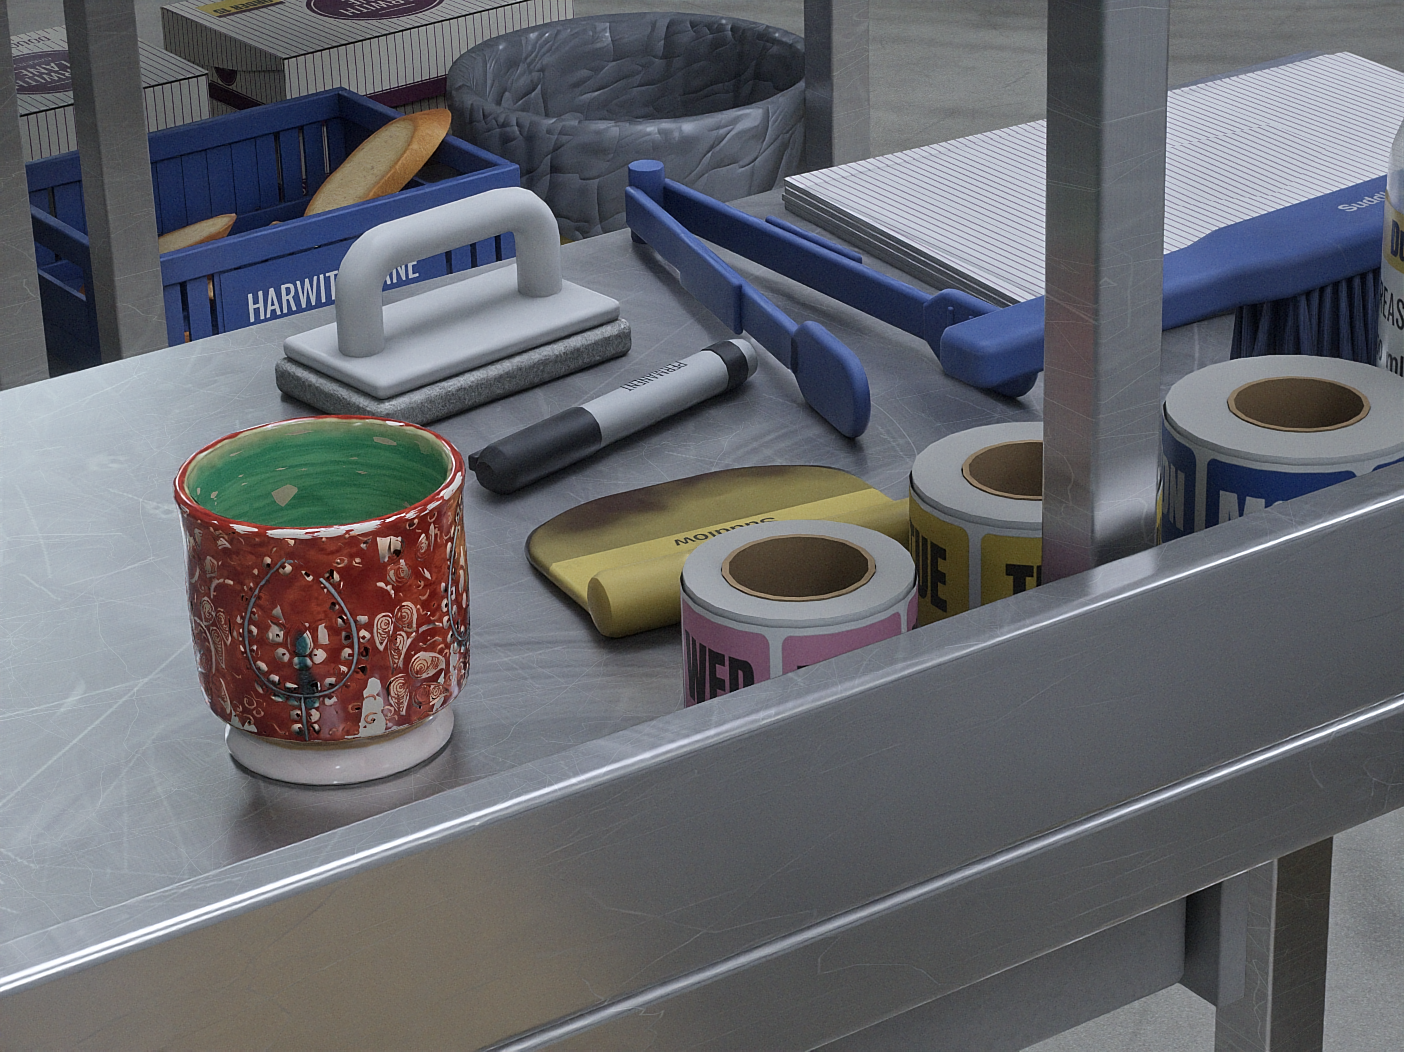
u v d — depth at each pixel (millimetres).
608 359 1350
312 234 2809
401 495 1087
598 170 2973
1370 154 1499
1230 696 1039
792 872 962
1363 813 1092
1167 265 1262
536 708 1097
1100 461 1016
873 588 1048
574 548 1183
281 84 3146
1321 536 1038
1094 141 977
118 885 1007
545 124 2971
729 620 1038
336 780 1054
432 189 2864
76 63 2605
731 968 962
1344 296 1296
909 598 1051
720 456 1266
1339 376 1183
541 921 917
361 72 3185
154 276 2672
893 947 994
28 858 1022
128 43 2595
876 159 1513
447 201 2876
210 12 3261
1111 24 963
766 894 959
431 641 1044
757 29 3197
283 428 1083
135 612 1166
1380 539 1054
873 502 1208
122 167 2626
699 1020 961
